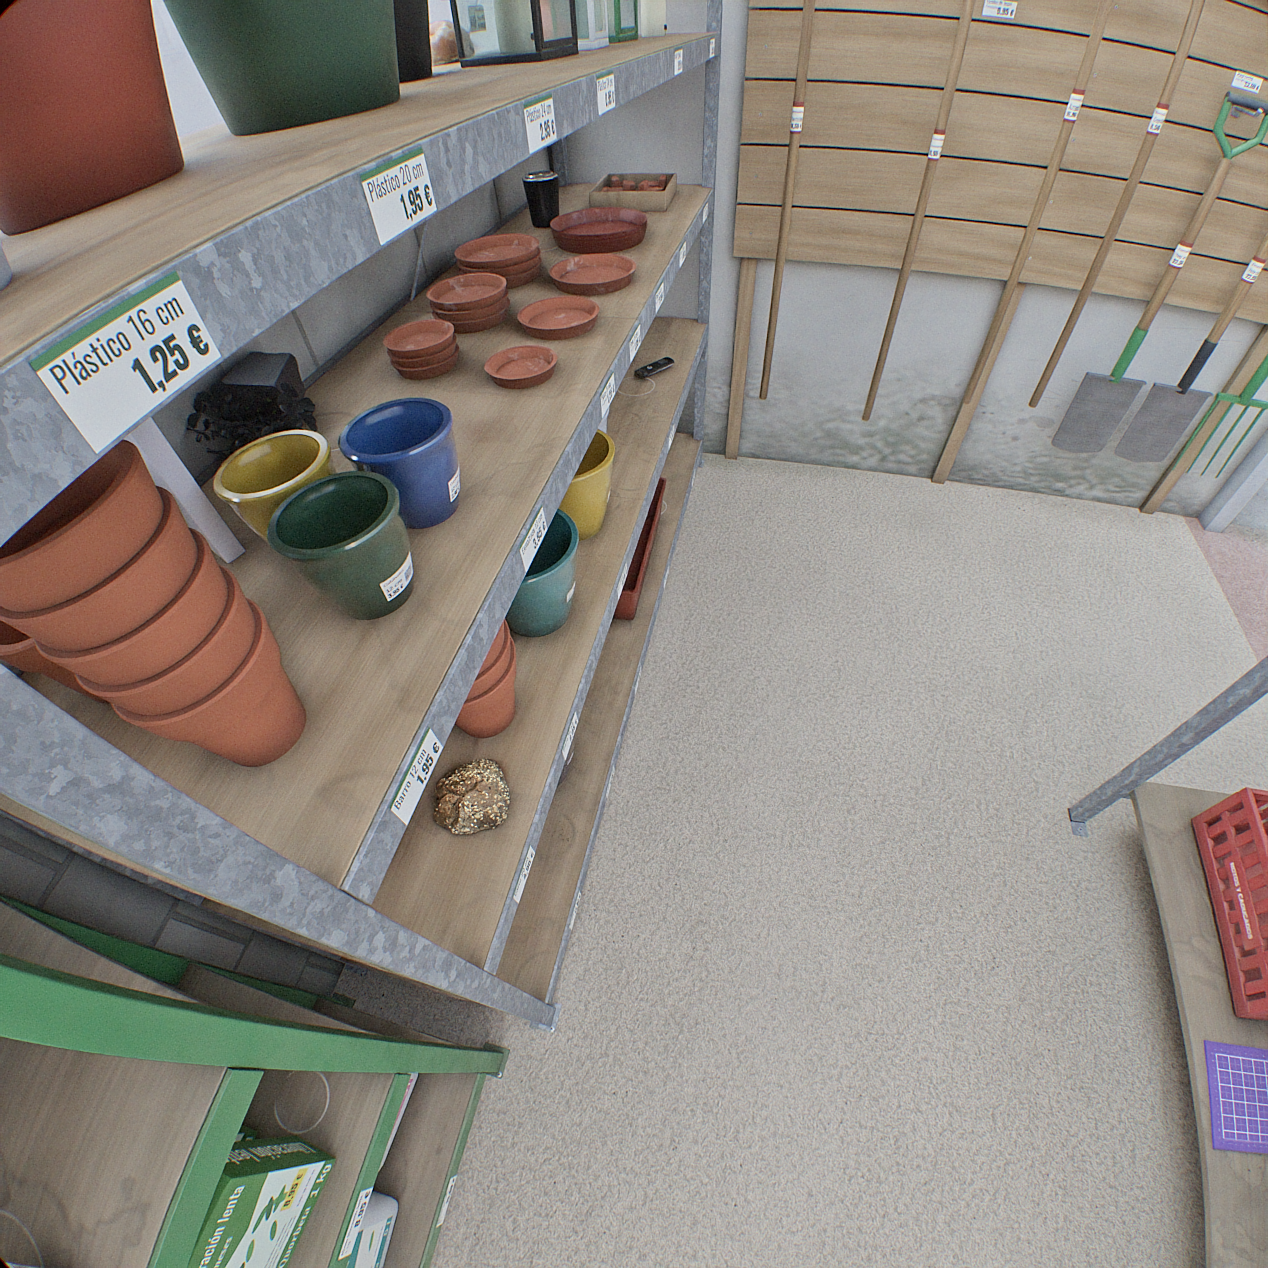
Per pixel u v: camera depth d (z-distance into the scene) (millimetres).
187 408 678
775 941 1207
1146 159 1181
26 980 242
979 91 1275
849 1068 1054
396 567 514
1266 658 844
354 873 399
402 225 336
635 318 956
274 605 565
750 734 1523
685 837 1358
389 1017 1131
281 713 434
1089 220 1394
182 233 229
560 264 1084
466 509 647
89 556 267
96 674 309
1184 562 1871
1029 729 1497
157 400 211
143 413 207
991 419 1944
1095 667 1613
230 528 647
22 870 543
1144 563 1872
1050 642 1675
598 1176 961
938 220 1495
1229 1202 712
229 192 279
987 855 1298
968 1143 962
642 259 1145
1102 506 2064
